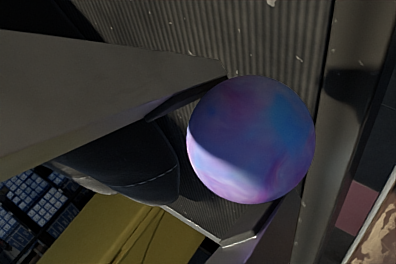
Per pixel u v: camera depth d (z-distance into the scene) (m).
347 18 0.125
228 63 0.183
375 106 0.169
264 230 0.096
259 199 0.100
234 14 0.156
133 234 2.414
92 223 2.728
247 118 0.092
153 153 0.283
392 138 1.273
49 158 0.077
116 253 2.390
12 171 0.066
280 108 0.094
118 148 0.268
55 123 0.061
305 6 0.132
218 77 0.116
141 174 0.289
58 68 0.067
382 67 0.132
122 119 0.084
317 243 0.276
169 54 0.099
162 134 0.288
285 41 0.150
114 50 0.082
